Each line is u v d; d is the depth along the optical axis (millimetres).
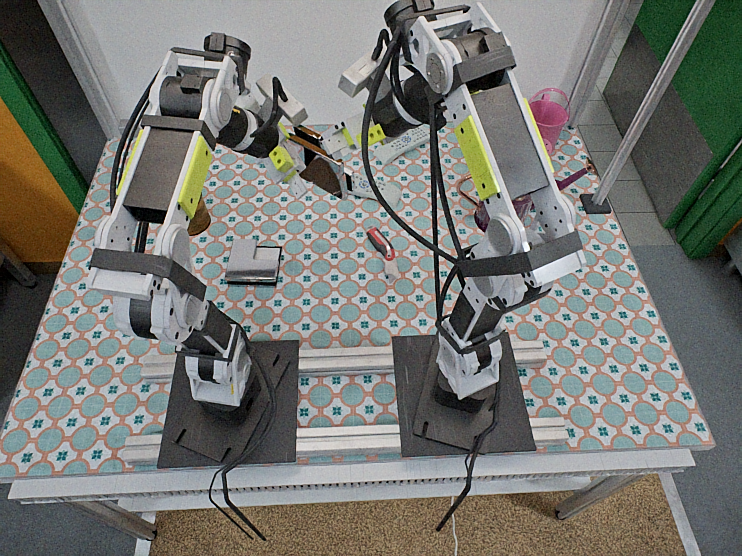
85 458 890
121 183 539
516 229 511
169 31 1181
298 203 1243
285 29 1190
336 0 1141
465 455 899
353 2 1147
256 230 1193
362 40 1221
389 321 1054
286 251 1157
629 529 1522
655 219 2234
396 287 1103
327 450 864
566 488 1368
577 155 1351
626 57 2501
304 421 932
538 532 1515
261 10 1152
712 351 1865
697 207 2043
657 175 2239
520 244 516
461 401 860
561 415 942
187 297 567
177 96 574
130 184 540
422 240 618
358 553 1479
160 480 873
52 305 1070
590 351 1018
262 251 1141
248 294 1090
